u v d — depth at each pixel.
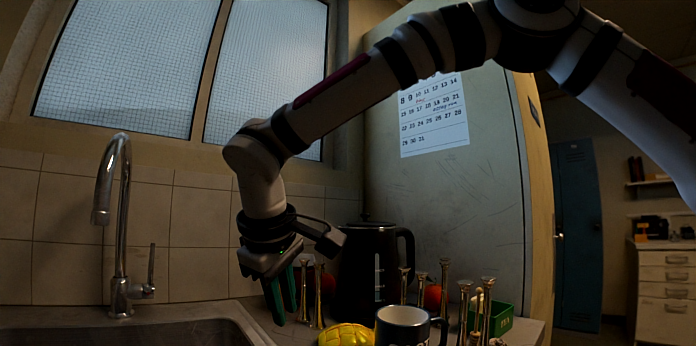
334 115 0.207
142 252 0.467
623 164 1.645
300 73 0.938
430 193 0.693
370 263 0.494
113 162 0.282
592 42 0.119
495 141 0.554
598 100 0.132
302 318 0.477
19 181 0.321
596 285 1.443
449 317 0.475
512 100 0.525
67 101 0.459
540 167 0.608
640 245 1.163
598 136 1.842
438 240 0.651
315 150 0.941
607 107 0.129
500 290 0.494
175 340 0.393
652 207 1.415
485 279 0.318
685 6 0.818
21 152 0.326
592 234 1.539
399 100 0.826
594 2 1.062
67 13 0.443
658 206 1.376
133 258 0.452
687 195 0.103
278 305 0.299
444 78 0.687
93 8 0.495
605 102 0.128
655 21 1.016
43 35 0.402
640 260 1.152
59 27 0.429
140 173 0.486
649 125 0.108
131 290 0.388
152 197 0.497
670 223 1.267
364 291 0.480
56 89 0.441
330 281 0.663
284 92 0.885
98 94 0.511
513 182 0.509
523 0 0.134
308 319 0.480
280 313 0.306
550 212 0.682
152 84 0.606
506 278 0.488
